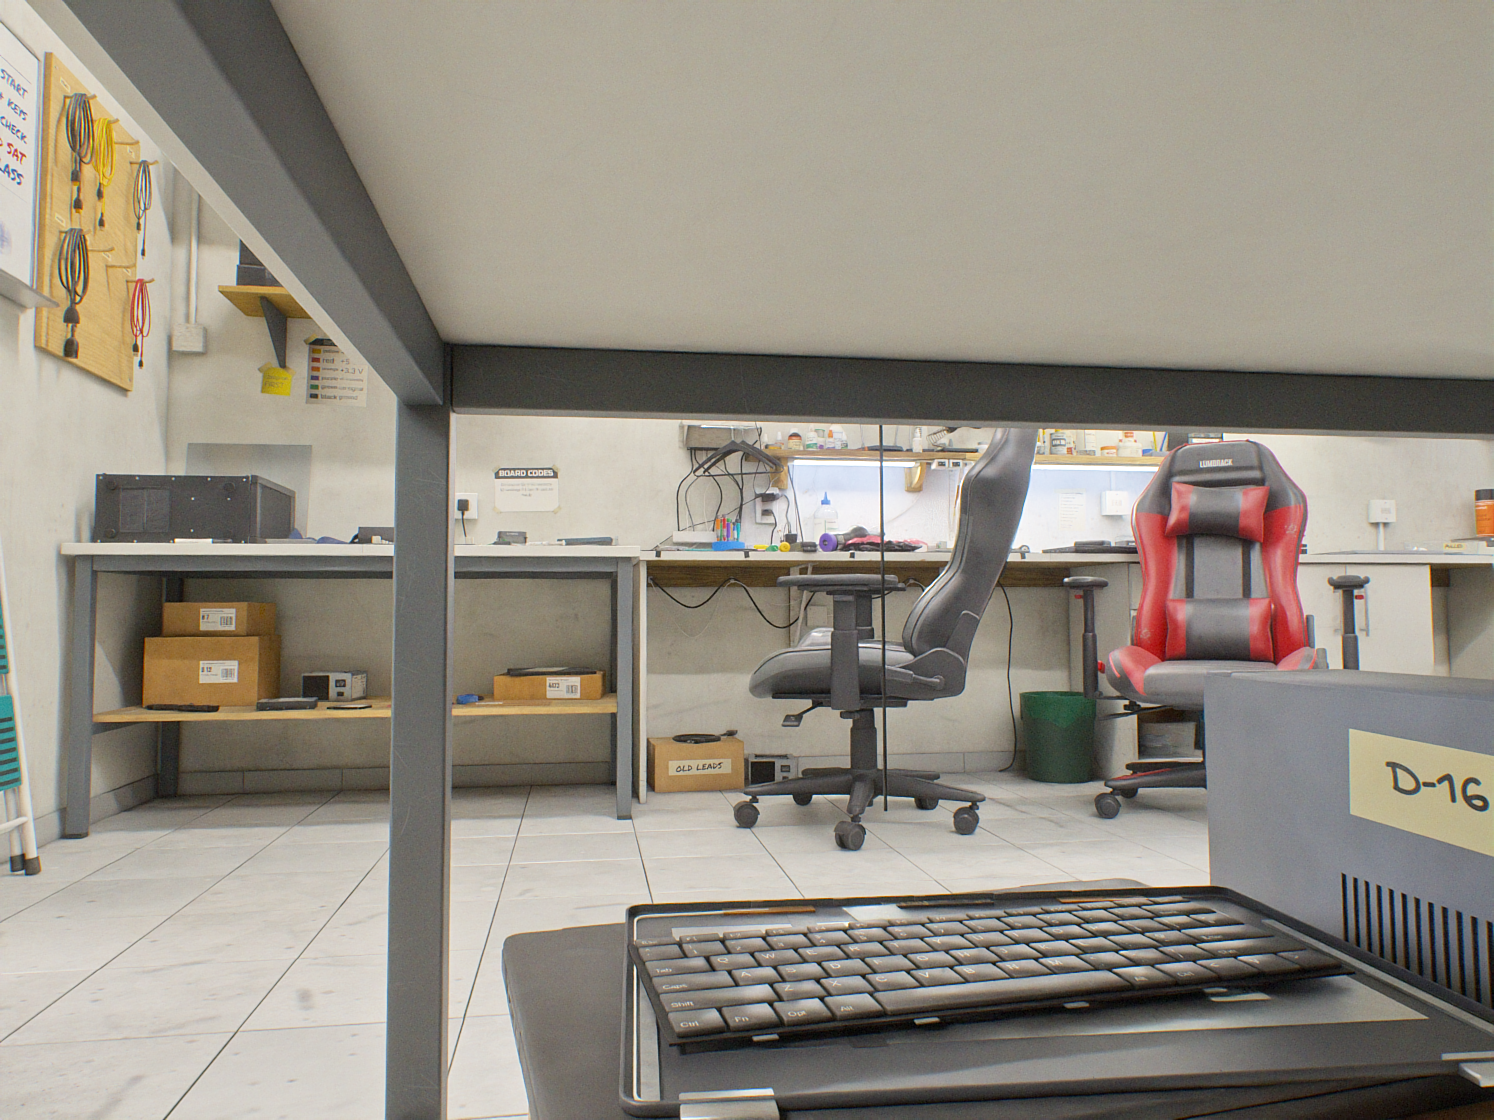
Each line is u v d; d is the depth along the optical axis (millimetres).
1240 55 386
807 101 419
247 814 2918
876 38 374
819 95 415
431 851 759
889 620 3633
